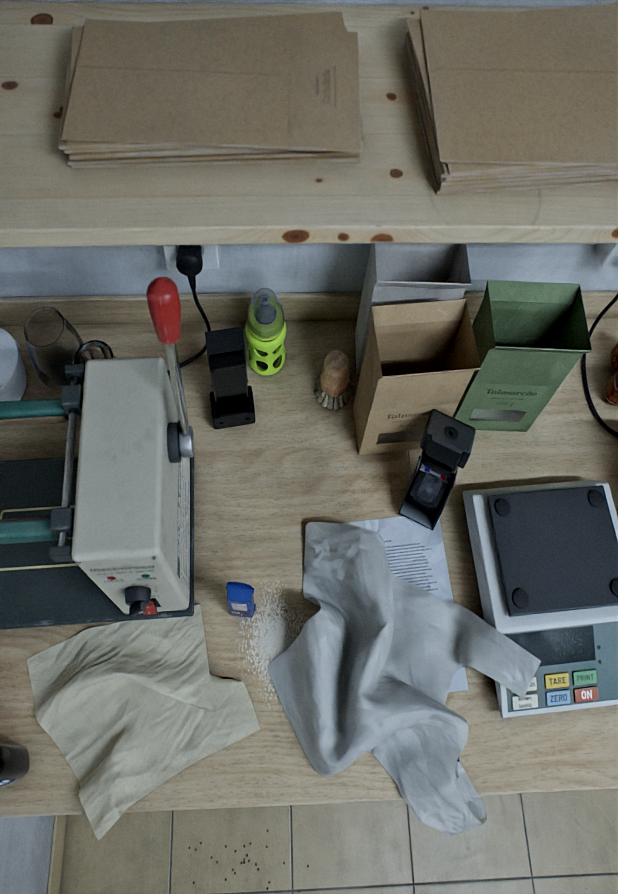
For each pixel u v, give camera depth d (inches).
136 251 37.87
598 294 42.41
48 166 22.17
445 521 38.68
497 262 39.87
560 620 34.06
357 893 61.85
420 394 34.25
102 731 33.67
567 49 23.65
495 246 38.62
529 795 65.50
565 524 35.45
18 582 35.48
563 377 35.36
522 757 33.91
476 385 36.33
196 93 22.17
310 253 38.62
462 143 21.69
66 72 23.91
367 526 38.38
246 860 62.59
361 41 25.07
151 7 25.43
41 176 21.99
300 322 43.61
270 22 23.80
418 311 33.32
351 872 62.49
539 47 23.64
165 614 35.12
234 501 38.73
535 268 40.47
